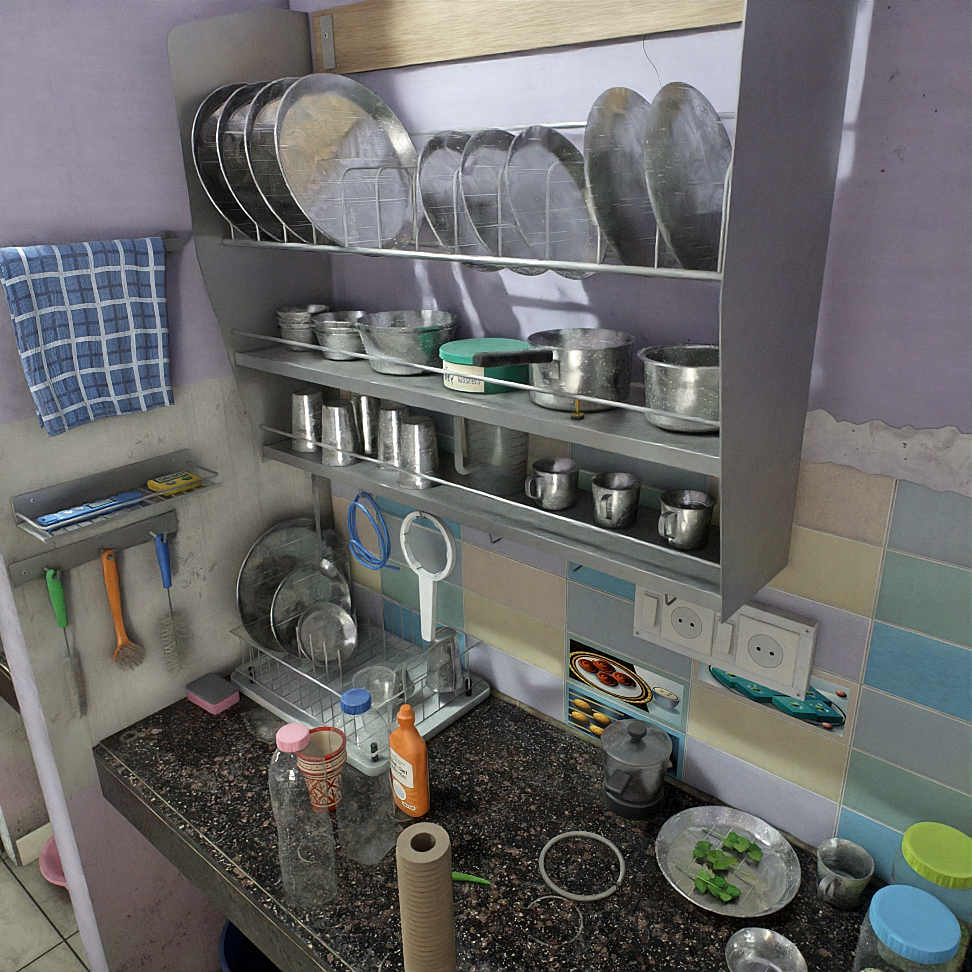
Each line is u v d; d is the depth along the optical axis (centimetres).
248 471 157.4
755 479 93.6
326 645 161.6
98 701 144.0
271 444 152.5
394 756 125.4
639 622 125.6
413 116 131.3
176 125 132.1
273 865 118.8
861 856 112.4
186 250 138.1
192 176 129.5
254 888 115.6
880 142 89.1
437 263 136.9
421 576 136.1
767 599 112.9
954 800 103.5
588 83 109.7
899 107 87.0
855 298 95.3
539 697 149.3
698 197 85.9
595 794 131.2
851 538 102.9
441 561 156.6
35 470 127.2
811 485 104.1
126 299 125.5
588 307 119.7
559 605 139.3
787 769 118.6
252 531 161.3
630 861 118.4
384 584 170.9
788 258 86.7
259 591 159.4
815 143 85.4
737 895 111.6
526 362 95.6
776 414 94.1
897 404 95.6
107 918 155.4
